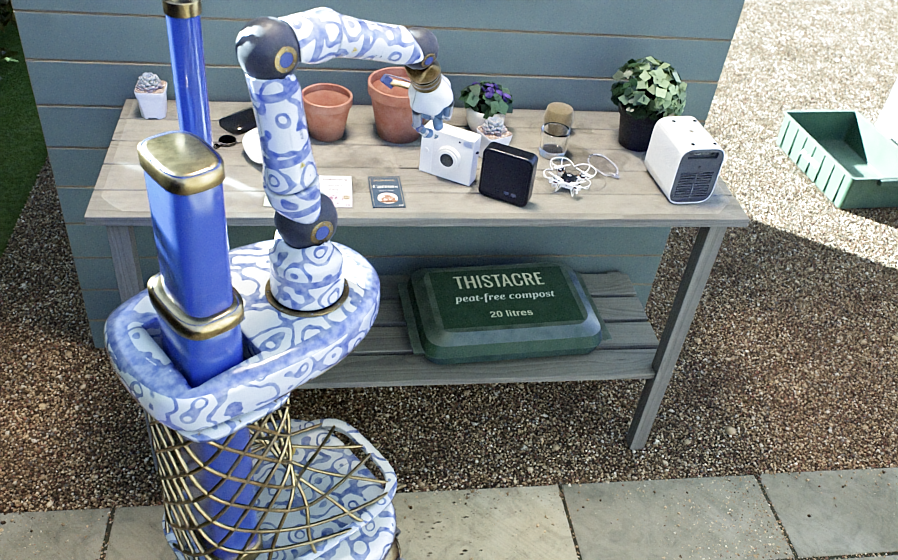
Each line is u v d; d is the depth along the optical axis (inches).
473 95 80.37
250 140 76.62
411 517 88.75
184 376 56.99
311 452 81.32
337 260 59.95
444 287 92.74
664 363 89.87
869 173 157.12
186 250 50.15
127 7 77.09
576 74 87.78
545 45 85.19
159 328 57.49
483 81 82.39
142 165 48.77
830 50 204.85
